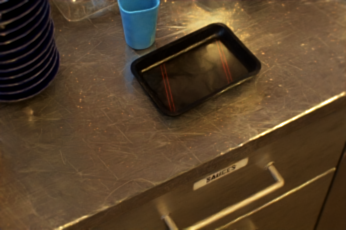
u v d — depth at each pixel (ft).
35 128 3.411
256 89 3.540
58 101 3.512
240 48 3.638
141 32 3.575
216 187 3.643
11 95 3.447
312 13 3.869
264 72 3.608
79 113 3.464
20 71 3.260
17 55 3.151
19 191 3.192
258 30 3.790
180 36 3.770
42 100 3.517
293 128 3.494
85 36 3.781
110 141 3.359
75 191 3.191
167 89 3.541
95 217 3.148
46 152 3.324
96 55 3.696
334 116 3.743
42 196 3.175
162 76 3.594
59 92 3.547
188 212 3.701
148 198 3.266
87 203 3.152
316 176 4.269
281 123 3.409
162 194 3.306
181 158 3.294
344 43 3.728
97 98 3.520
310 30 3.788
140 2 3.652
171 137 3.368
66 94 3.538
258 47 3.714
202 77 3.586
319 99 3.495
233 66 3.628
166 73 3.606
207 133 3.379
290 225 4.710
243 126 3.401
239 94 3.522
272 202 4.215
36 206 3.143
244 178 3.737
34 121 3.437
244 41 3.742
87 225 3.168
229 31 3.690
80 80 3.593
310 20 3.835
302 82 3.564
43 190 3.195
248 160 3.596
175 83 3.564
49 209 3.133
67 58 3.687
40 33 3.145
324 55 3.676
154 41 3.750
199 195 3.612
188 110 3.391
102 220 3.203
